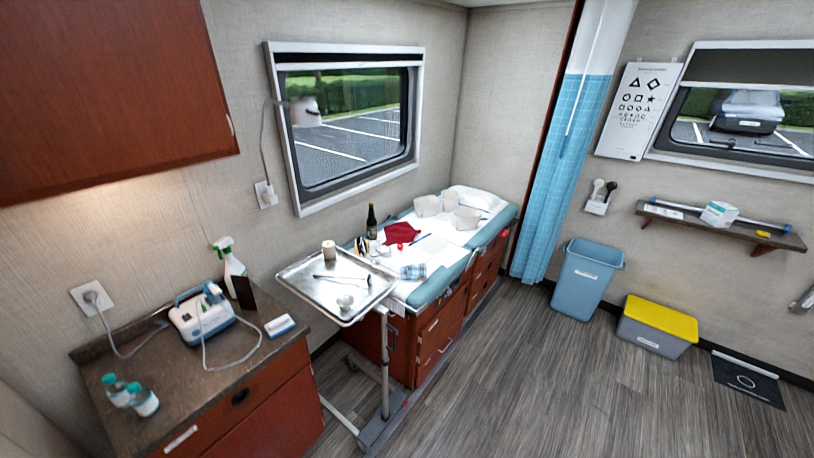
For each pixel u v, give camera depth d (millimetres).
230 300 1258
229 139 838
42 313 889
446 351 2101
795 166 1535
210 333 1082
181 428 855
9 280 815
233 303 1244
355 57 1427
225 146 836
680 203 1882
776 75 1443
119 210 949
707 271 1938
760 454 1571
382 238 1836
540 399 1814
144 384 938
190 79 722
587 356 2075
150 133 697
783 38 1406
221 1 974
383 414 1563
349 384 1888
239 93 1109
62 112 582
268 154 1279
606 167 2044
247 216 1299
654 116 1755
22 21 512
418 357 1695
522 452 1572
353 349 2112
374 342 1883
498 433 1650
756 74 1476
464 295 1967
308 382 1290
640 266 2164
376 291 1244
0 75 513
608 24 1554
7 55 512
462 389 1865
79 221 885
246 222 1304
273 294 1560
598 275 2113
